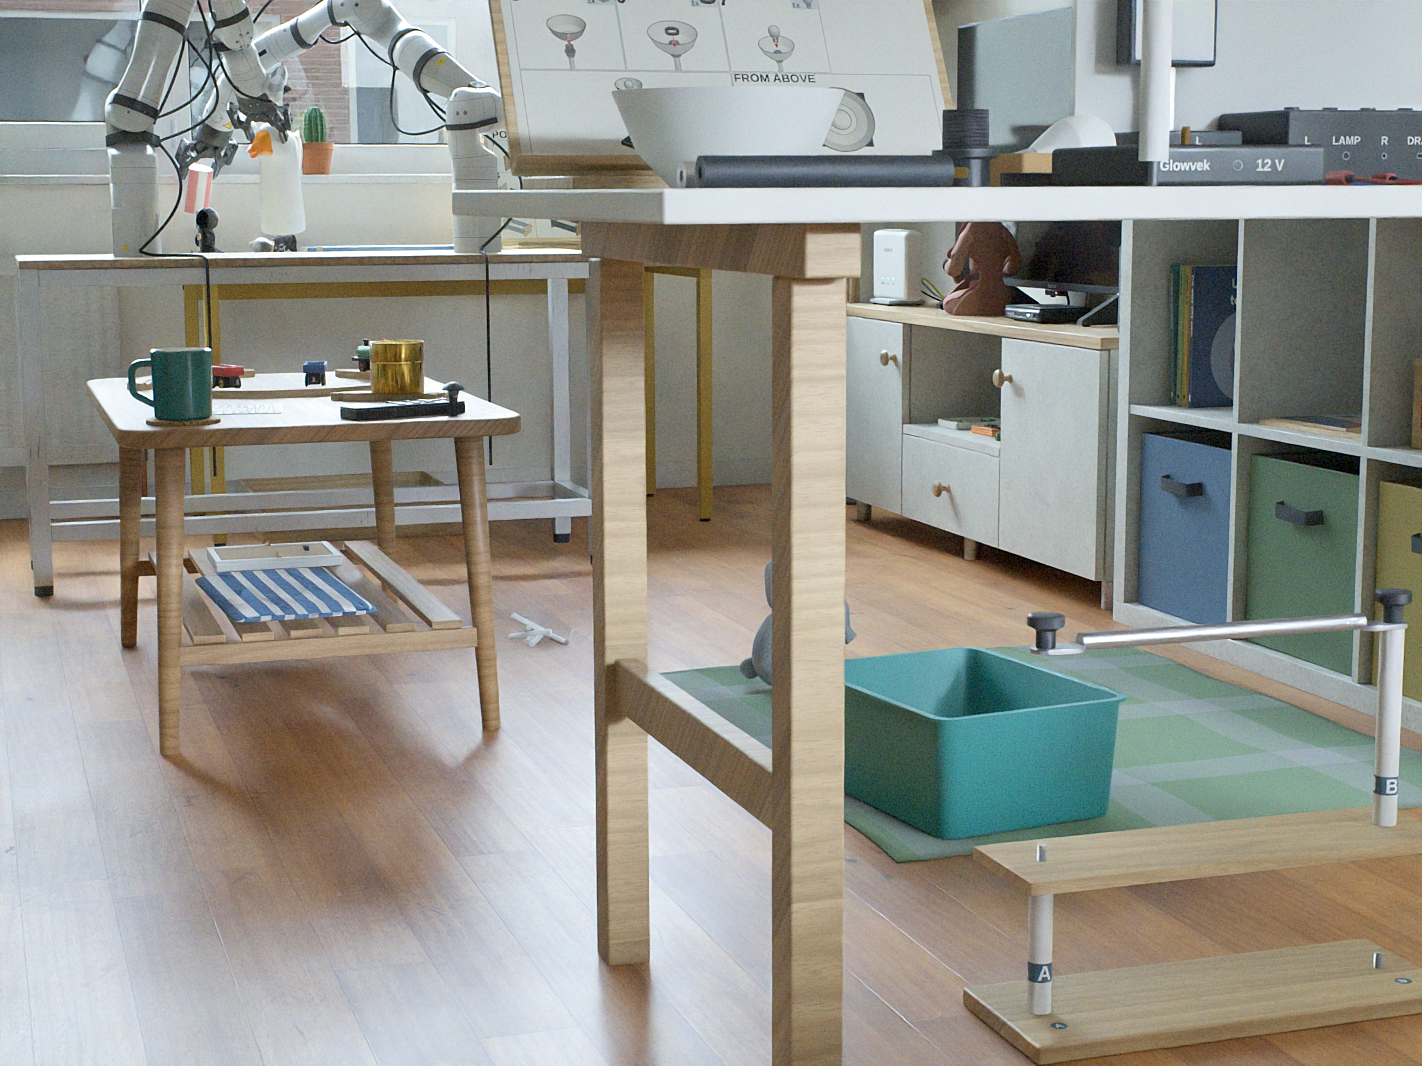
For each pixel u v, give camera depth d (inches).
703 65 82.26
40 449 167.24
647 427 221.56
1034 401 167.00
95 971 87.49
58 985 85.96
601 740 86.92
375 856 102.49
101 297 206.94
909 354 190.49
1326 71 93.10
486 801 111.66
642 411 84.91
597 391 84.86
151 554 148.57
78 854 103.01
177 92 212.79
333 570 141.94
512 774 116.81
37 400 166.67
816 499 65.53
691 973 86.97
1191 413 147.60
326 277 171.86
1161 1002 81.65
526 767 118.22
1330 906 94.73
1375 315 127.13
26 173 209.63
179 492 119.65
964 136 70.24
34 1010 83.34
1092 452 158.74
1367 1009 81.50
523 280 215.92
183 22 171.28
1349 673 132.16
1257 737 123.41
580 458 226.11
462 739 124.33
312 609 126.12
